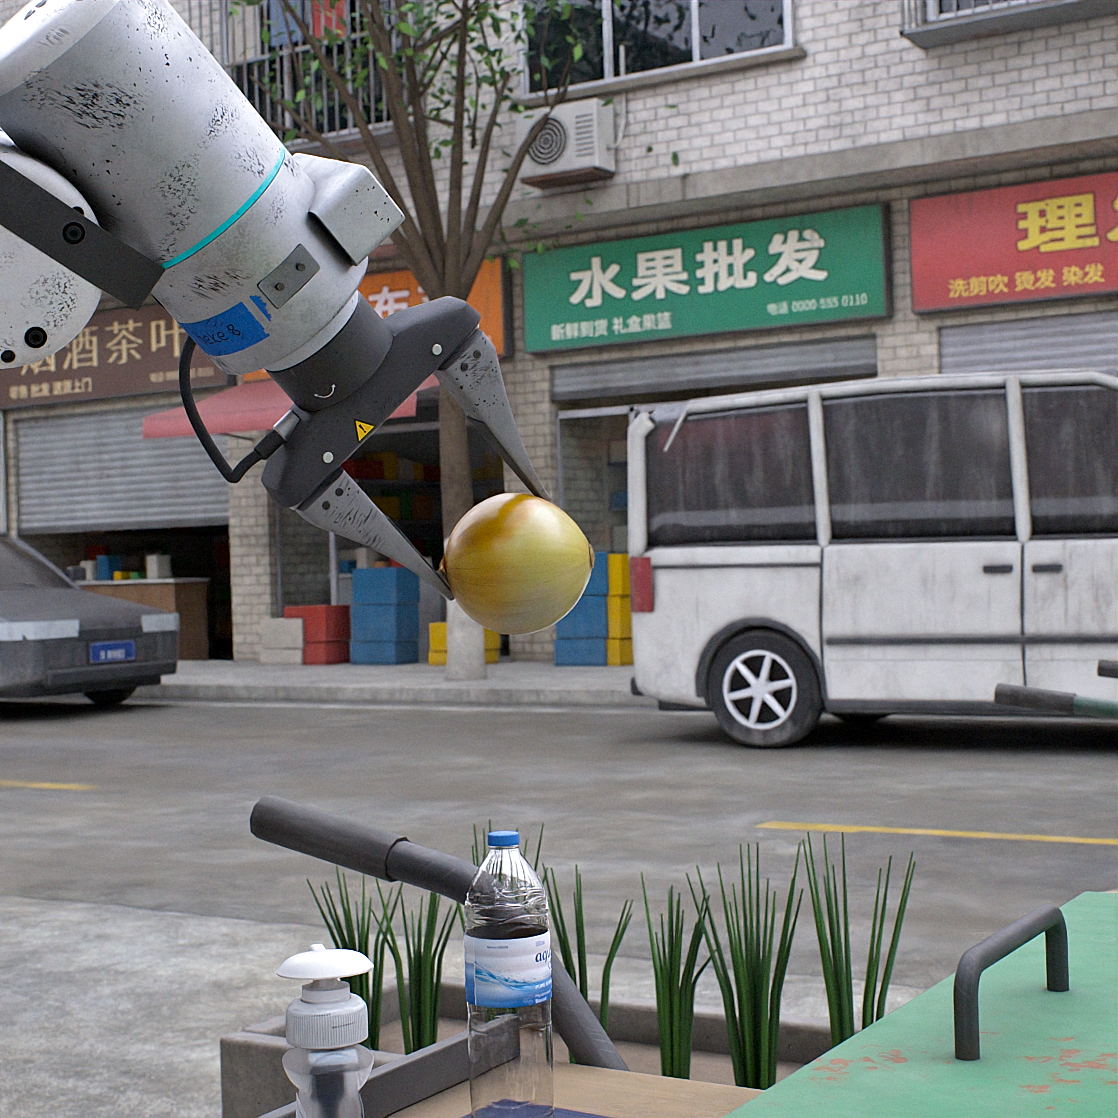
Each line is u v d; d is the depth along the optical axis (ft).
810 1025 7.375
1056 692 10.189
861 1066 2.263
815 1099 2.132
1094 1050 2.299
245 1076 7.405
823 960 6.566
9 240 2.679
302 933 16.384
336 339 2.997
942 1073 2.221
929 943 15.117
